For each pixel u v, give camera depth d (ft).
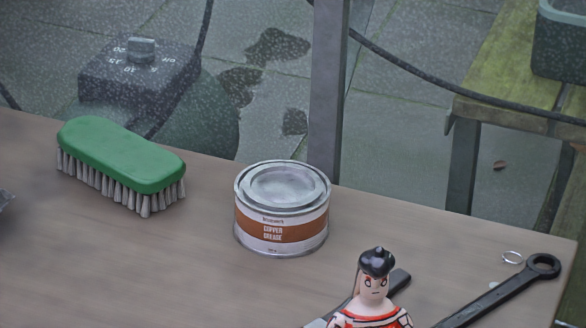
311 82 4.404
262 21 10.439
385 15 10.579
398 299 3.853
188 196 4.220
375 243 4.058
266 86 9.669
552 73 4.565
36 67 9.792
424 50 10.159
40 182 4.254
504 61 4.680
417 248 4.044
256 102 9.494
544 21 4.485
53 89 9.556
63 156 4.292
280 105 9.472
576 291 6.030
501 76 4.598
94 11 10.488
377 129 9.269
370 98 9.587
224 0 10.696
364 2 4.759
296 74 9.820
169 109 4.858
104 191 4.197
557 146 9.171
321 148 4.514
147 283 3.876
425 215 4.178
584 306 5.947
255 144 9.073
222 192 4.242
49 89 9.555
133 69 5.577
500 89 4.529
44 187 4.234
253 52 10.054
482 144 9.161
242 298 3.836
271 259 3.982
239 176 4.049
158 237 4.049
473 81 4.565
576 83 4.556
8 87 9.562
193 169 4.338
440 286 3.904
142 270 3.922
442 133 9.254
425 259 4.003
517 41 4.797
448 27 10.459
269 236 3.954
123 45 5.733
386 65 9.963
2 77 9.668
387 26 10.438
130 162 4.132
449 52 10.148
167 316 3.764
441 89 9.717
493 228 4.134
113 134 4.252
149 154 4.170
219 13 10.522
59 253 3.971
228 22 10.411
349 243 4.054
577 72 4.531
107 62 5.616
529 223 8.460
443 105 9.544
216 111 5.792
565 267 3.989
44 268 3.913
